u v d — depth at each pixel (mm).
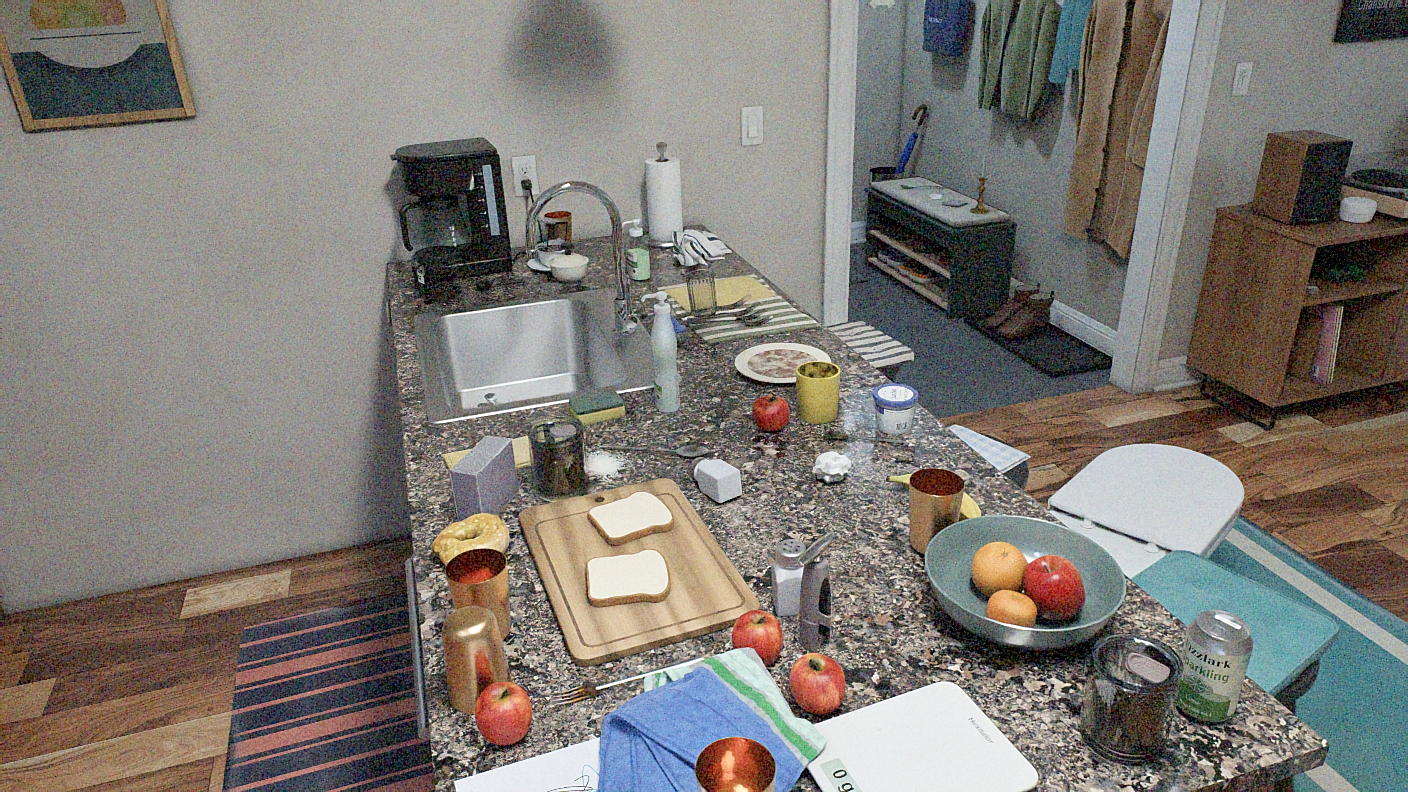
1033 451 3486
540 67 2664
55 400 2626
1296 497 3160
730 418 1814
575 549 1419
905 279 5062
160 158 2466
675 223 2799
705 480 1555
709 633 1265
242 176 2543
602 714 1140
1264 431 3564
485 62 2615
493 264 2612
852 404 1850
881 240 5383
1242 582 1717
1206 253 3703
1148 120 3623
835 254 3181
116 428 2707
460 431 1802
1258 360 3475
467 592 1195
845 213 3133
